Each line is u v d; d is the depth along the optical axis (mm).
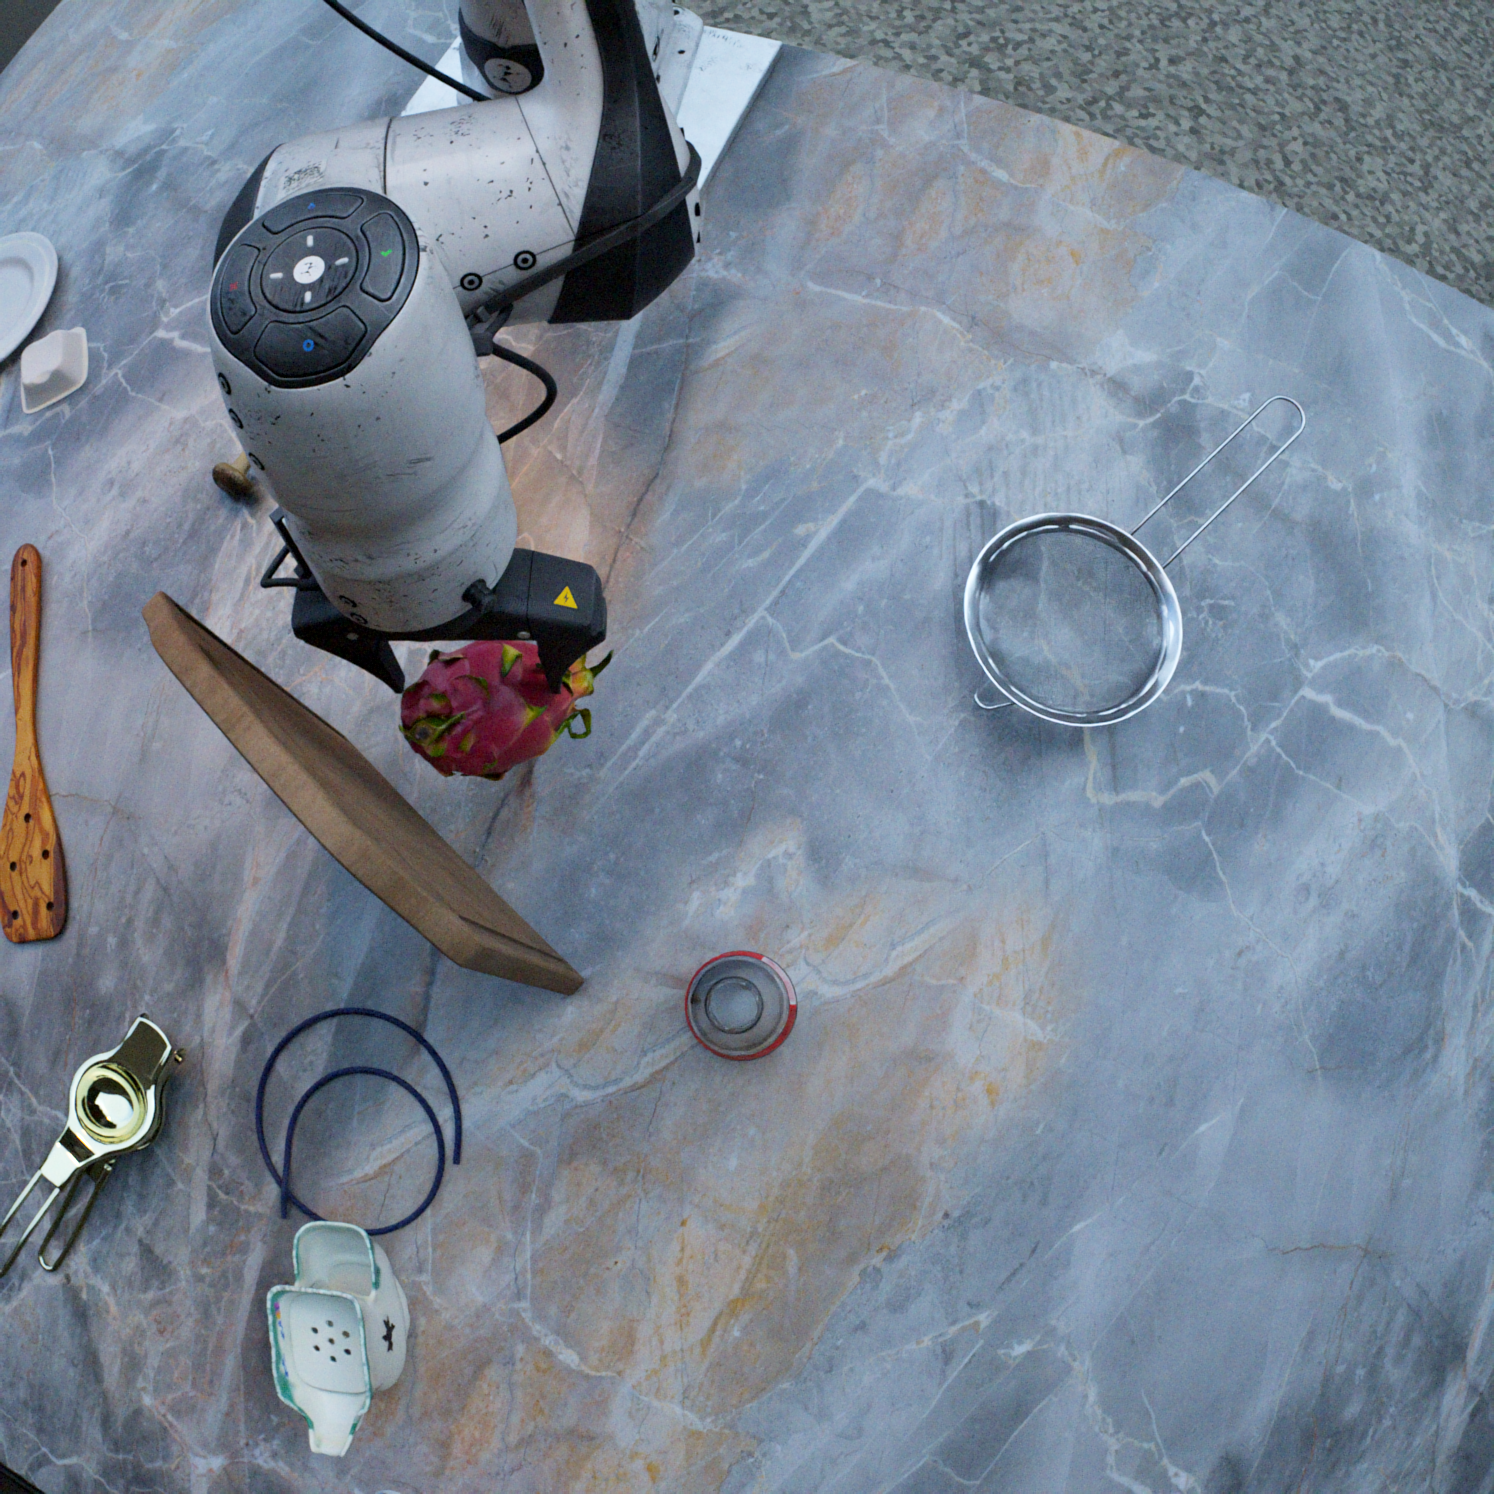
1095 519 770
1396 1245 715
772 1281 713
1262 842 772
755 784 777
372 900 759
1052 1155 731
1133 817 775
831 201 870
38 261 851
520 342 841
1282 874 768
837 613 800
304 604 544
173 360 841
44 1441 667
